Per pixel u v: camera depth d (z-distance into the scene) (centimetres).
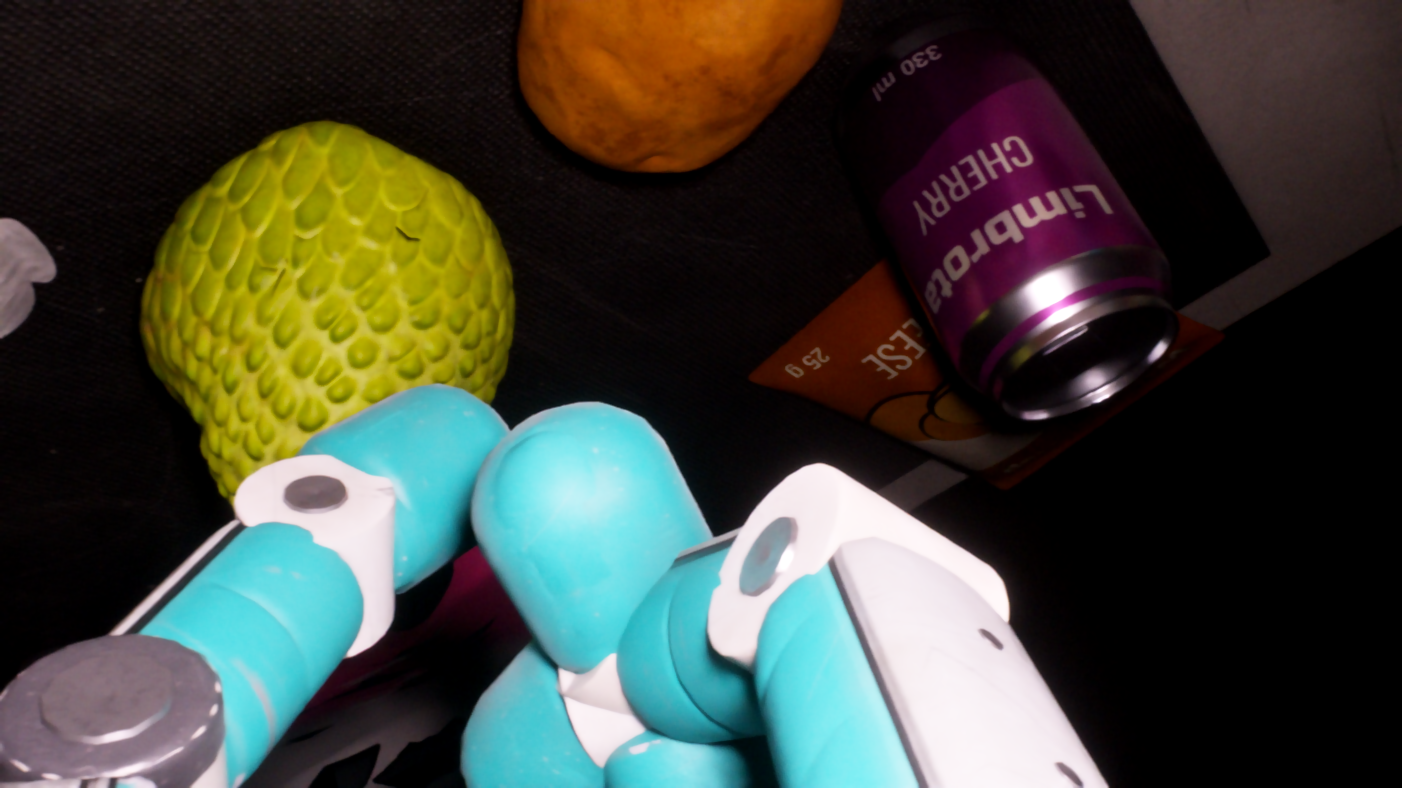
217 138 38.2
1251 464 322.0
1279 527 370.8
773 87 34.2
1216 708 542.2
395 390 36.3
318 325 35.4
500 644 62.5
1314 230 66.2
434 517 15.5
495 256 39.5
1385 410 322.2
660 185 46.2
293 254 35.6
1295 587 428.9
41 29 33.6
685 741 13.5
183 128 37.5
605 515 12.8
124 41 34.7
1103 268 37.8
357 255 36.0
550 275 48.2
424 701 63.4
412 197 37.3
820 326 56.9
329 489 14.9
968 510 286.8
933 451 63.6
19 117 35.5
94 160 37.4
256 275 35.5
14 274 39.2
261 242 35.8
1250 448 312.8
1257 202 62.1
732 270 51.7
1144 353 41.0
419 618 66.9
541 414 13.7
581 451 13.0
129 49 34.9
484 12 37.7
